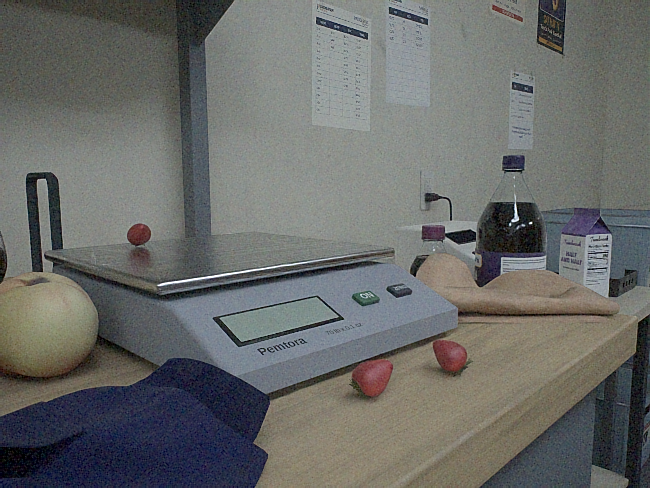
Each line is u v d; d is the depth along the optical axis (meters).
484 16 1.824
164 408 0.302
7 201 0.829
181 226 1.052
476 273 0.892
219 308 0.393
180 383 0.364
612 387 1.555
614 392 1.553
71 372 0.417
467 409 0.347
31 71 0.837
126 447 0.269
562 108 2.383
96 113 0.915
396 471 0.275
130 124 0.960
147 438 0.274
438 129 1.680
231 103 1.112
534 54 2.131
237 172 1.138
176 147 1.029
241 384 0.324
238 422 0.310
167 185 1.023
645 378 1.395
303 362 0.374
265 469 0.278
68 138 0.886
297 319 0.408
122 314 0.438
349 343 0.405
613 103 2.779
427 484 0.284
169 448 0.272
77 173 0.901
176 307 0.380
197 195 0.999
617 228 1.572
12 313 0.375
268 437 0.312
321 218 1.334
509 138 2.034
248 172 1.159
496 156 1.973
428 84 1.618
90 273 0.468
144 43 0.966
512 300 0.557
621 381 1.906
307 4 1.240
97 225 0.932
